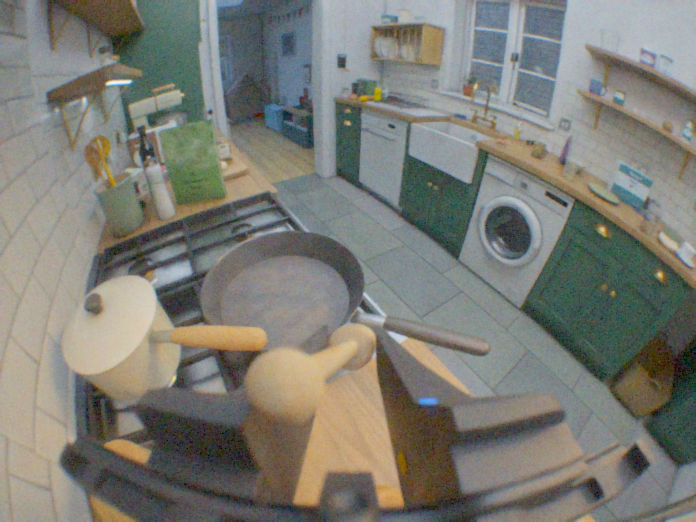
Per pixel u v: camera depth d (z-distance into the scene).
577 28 0.906
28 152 0.274
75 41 0.426
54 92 0.329
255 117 5.780
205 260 0.606
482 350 0.309
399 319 0.368
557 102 1.321
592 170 1.296
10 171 0.216
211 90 1.882
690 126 0.519
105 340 0.249
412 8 1.876
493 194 1.543
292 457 0.071
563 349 1.364
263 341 0.265
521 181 1.336
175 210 0.761
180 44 1.152
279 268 0.524
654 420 0.746
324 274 0.515
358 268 0.468
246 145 4.168
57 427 0.201
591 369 1.203
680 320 0.873
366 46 2.332
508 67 1.622
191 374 0.388
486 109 1.752
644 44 0.578
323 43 2.101
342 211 2.512
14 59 0.151
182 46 1.168
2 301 0.175
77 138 0.535
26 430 0.134
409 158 2.040
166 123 1.049
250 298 0.464
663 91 0.628
